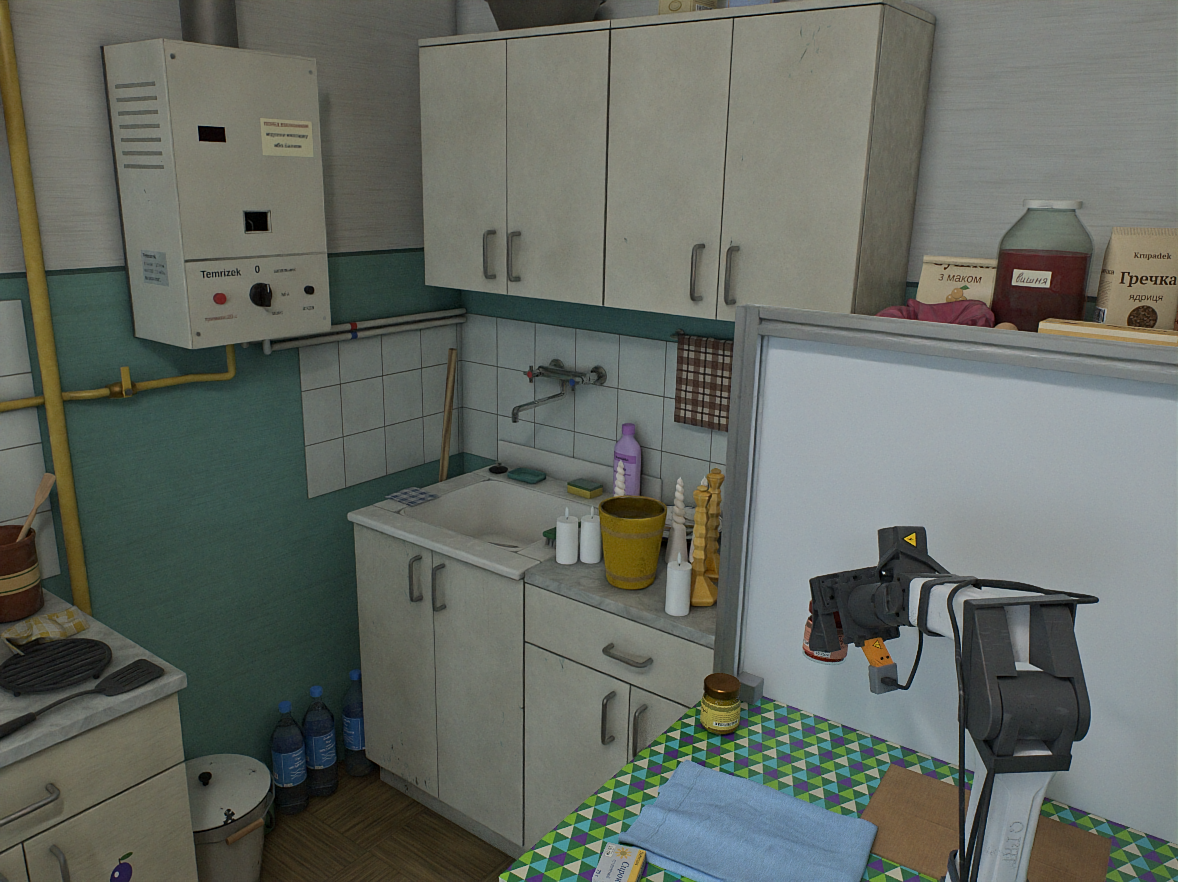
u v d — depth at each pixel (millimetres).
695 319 2369
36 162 1851
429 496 2564
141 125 1869
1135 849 1246
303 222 2092
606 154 2079
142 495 2154
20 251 1857
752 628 1583
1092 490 1226
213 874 2171
